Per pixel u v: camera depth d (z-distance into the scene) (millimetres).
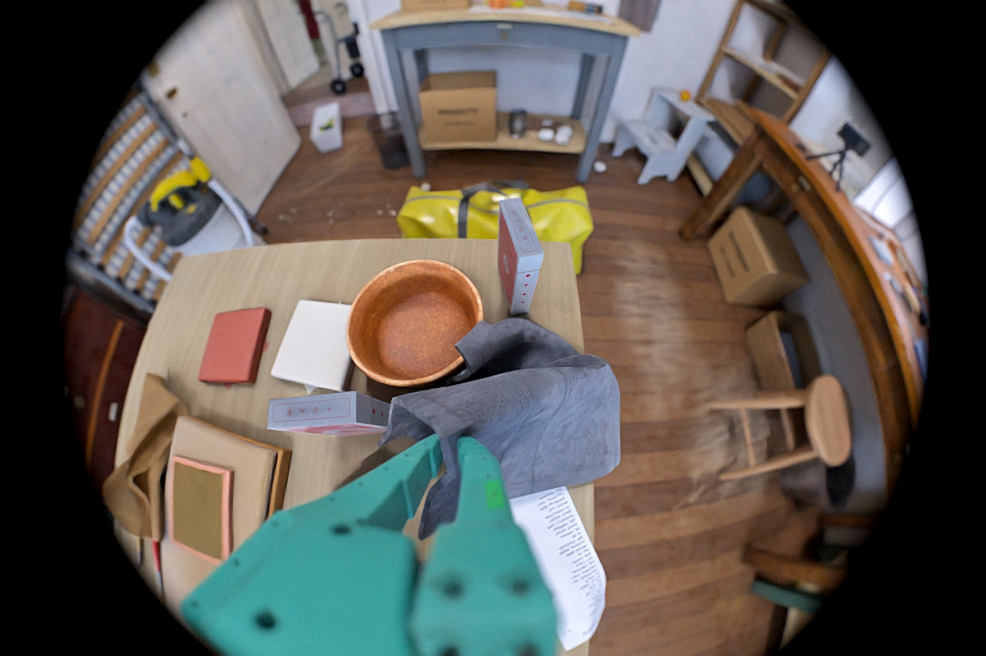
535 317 259
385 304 235
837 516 582
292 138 1638
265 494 165
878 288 346
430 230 958
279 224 1380
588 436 201
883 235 400
